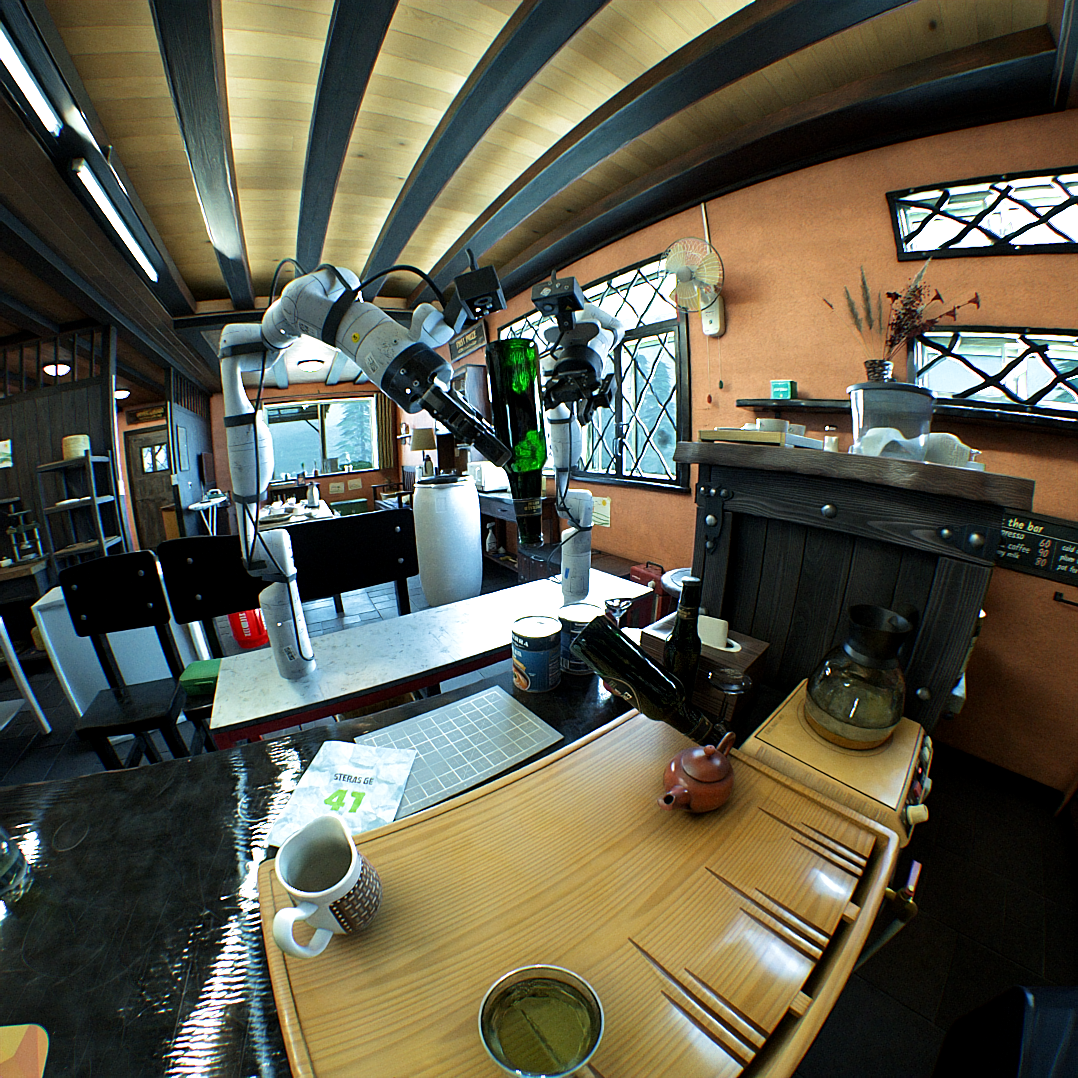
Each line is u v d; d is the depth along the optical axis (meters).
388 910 0.225
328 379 5.324
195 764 0.403
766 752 0.400
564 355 0.546
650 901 0.235
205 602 1.099
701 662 0.572
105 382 1.660
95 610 0.842
